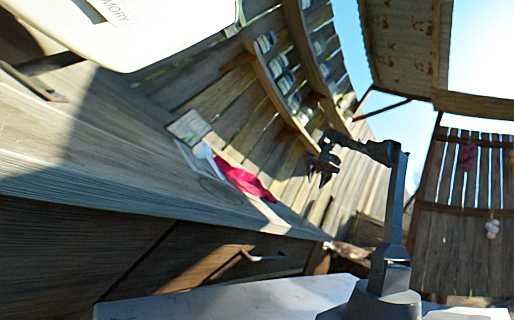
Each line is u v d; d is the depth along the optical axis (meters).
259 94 0.400
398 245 0.187
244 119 0.281
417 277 0.404
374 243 0.870
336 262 0.341
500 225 0.800
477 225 0.788
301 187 0.543
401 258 0.164
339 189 0.957
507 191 1.023
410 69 1.564
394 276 0.117
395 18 1.328
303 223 0.190
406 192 2.899
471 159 1.217
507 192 1.016
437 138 1.302
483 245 0.669
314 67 0.716
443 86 1.655
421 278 0.405
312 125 0.807
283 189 0.390
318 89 0.808
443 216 0.810
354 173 1.252
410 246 0.573
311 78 0.766
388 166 0.393
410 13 1.298
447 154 1.220
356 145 0.401
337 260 0.356
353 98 1.354
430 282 0.394
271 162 0.379
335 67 1.089
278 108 0.496
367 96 1.523
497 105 1.476
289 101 0.554
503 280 0.452
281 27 0.555
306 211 0.490
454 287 0.390
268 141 0.402
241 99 0.283
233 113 0.227
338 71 1.130
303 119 0.632
